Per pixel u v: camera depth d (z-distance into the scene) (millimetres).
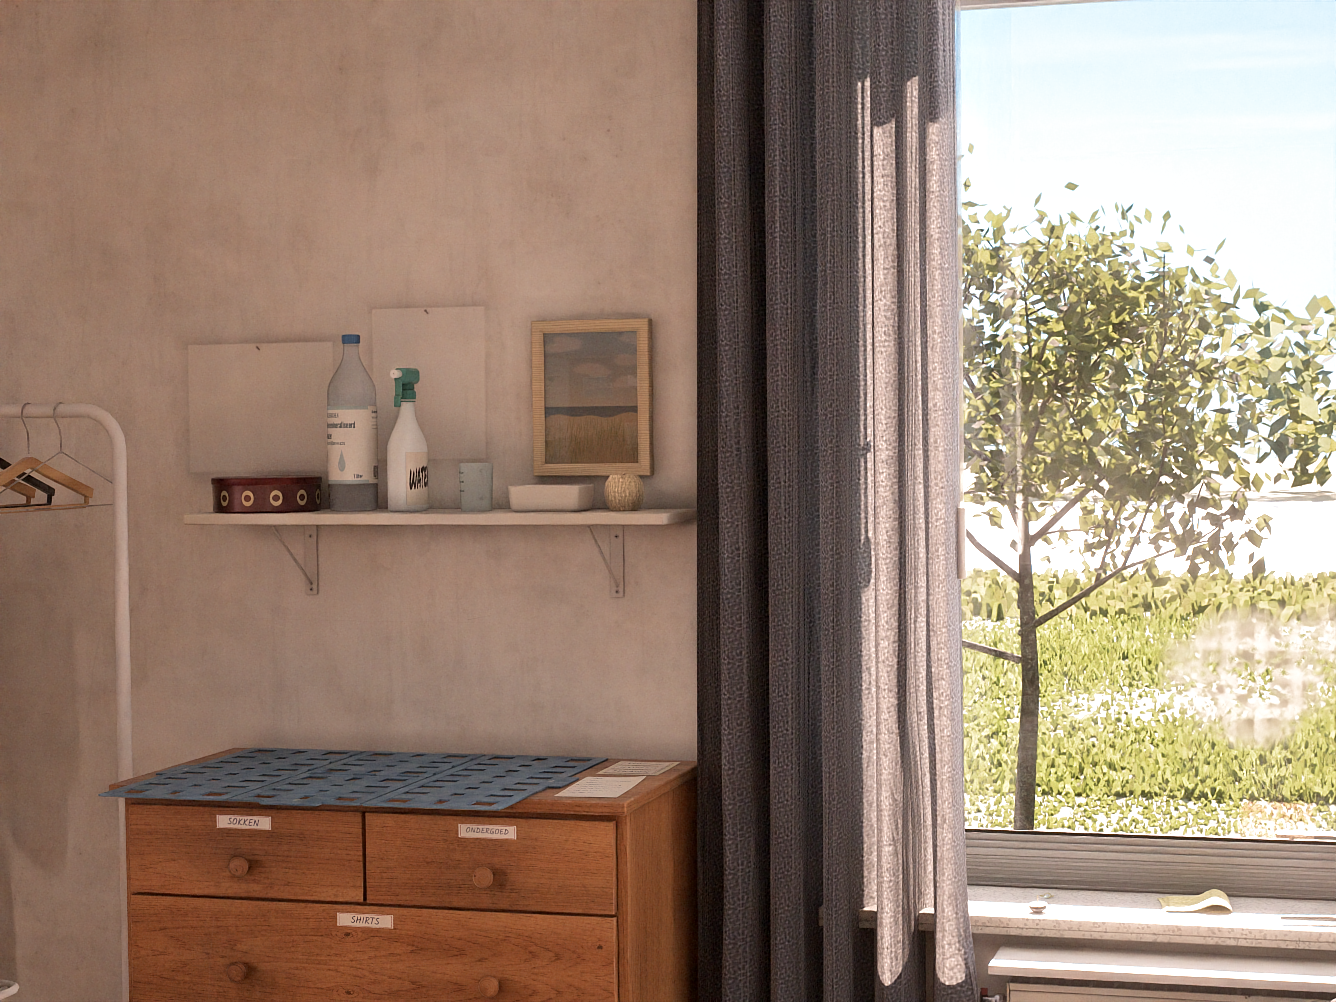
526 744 4275
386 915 3855
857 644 4063
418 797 3763
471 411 4280
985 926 4017
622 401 4181
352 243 4332
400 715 4341
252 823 3915
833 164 3898
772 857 3963
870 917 4070
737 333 3968
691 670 4184
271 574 4402
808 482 4073
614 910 3750
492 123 4249
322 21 4332
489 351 4266
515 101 4235
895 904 3910
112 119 4458
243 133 4384
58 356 4508
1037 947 4007
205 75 4401
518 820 3786
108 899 4521
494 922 3804
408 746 4339
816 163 4085
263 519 4161
